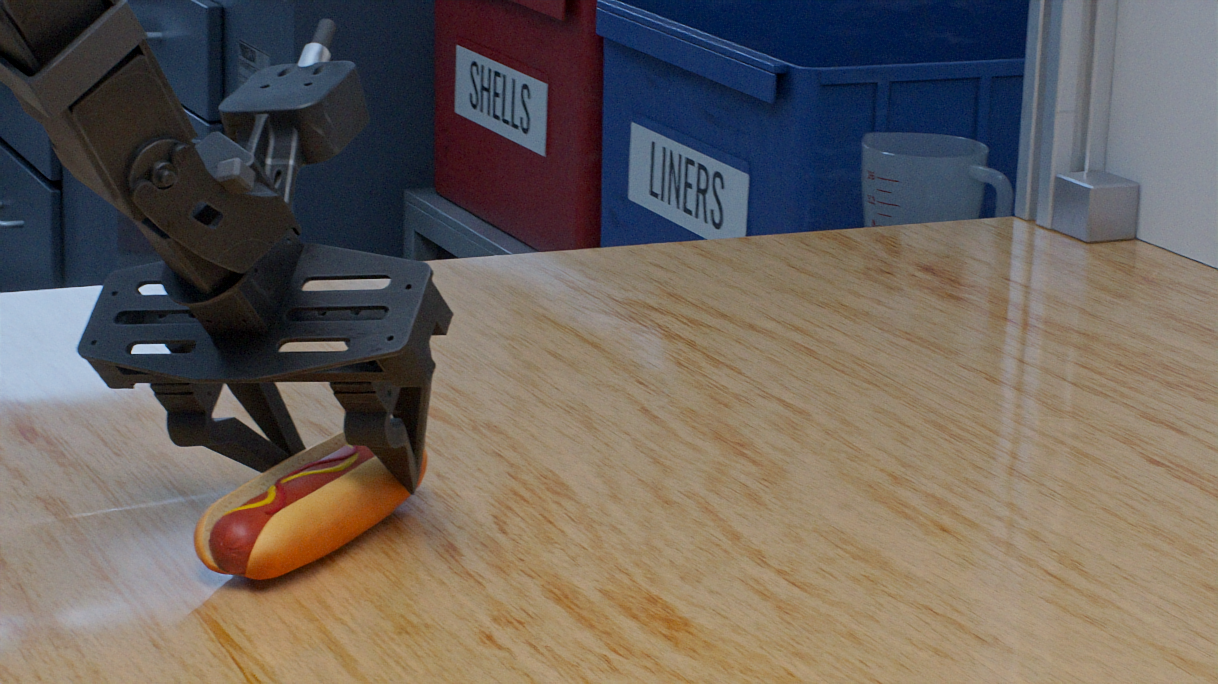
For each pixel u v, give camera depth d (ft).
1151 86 5.600
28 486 3.965
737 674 3.370
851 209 7.882
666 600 3.605
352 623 3.492
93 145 3.250
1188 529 3.942
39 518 3.835
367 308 3.557
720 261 5.392
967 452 4.259
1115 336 4.945
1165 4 5.535
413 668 3.356
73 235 13.825
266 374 3.541
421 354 3.525
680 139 8.452
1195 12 5.449
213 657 3.370
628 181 8.852
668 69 8.503
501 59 9.709
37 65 3.166
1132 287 5.295
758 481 4.091
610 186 8.986
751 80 7.891
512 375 4.587
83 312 4.883
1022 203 5.820
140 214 3.338
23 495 3.926
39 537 3.761
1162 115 5.574
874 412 4.448
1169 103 5.550
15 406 4.334
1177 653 3.482
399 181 10.682
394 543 3.782
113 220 13.066
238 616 3.503
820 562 3.763
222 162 3.368
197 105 11.349
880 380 4.626
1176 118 5.533
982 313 5.071
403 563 3.708
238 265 3.448
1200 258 5.501
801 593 3.646
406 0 10.507
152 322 3.744
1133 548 3.857
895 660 3.430
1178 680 3.396
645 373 4.623
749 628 3.519
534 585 3.643
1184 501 4.063
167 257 3.497
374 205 10.666
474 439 4.244
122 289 3.731
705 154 8.301
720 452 4.220
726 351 4.769
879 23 9.353
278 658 3.374
